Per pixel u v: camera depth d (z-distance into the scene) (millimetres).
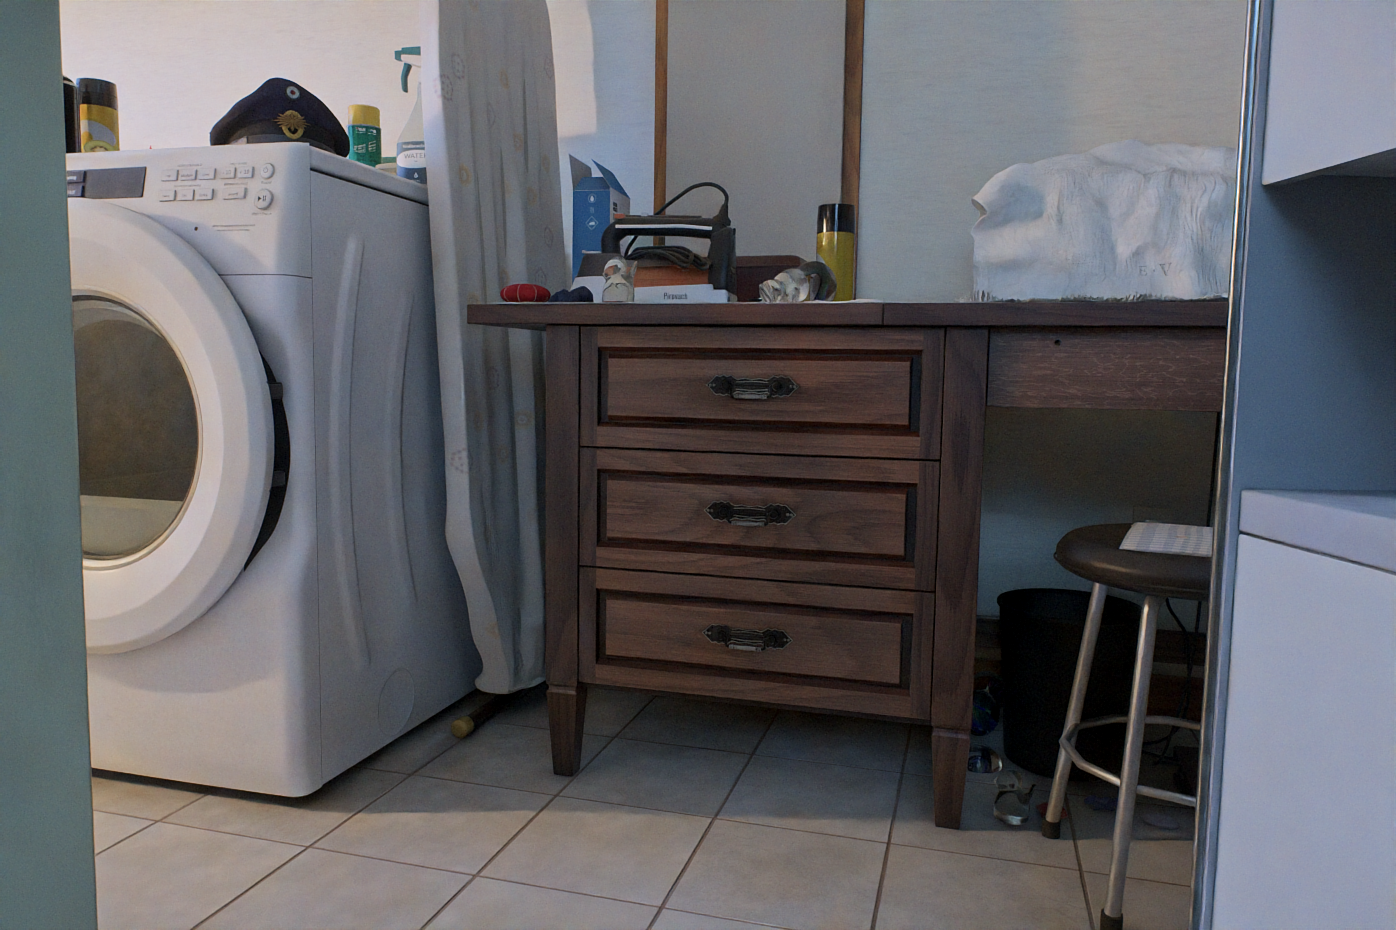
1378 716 354
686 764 1635
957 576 1375
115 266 1384
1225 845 442
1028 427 1921
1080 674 1348
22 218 274
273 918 1162
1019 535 1943
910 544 1400
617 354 1494
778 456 1432
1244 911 428
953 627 1382
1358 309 431
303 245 1385
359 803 1470
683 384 1463
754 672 1479
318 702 1458
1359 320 431
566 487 1526
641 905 1202
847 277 1646
